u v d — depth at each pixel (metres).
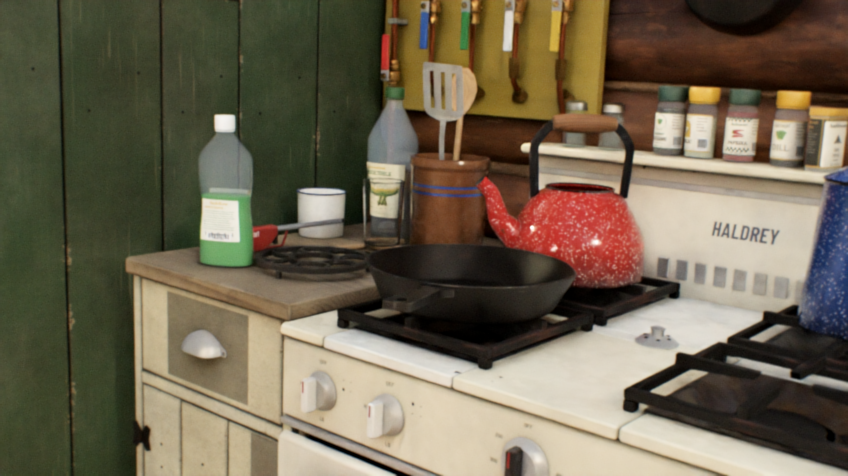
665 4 1.492
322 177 1.779
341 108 1.787
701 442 0.832
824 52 1.326
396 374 1.047
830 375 0.989
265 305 1.211
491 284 1.245
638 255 1.293
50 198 1.406
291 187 1.730
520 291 1.041
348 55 1.779
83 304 1.470
